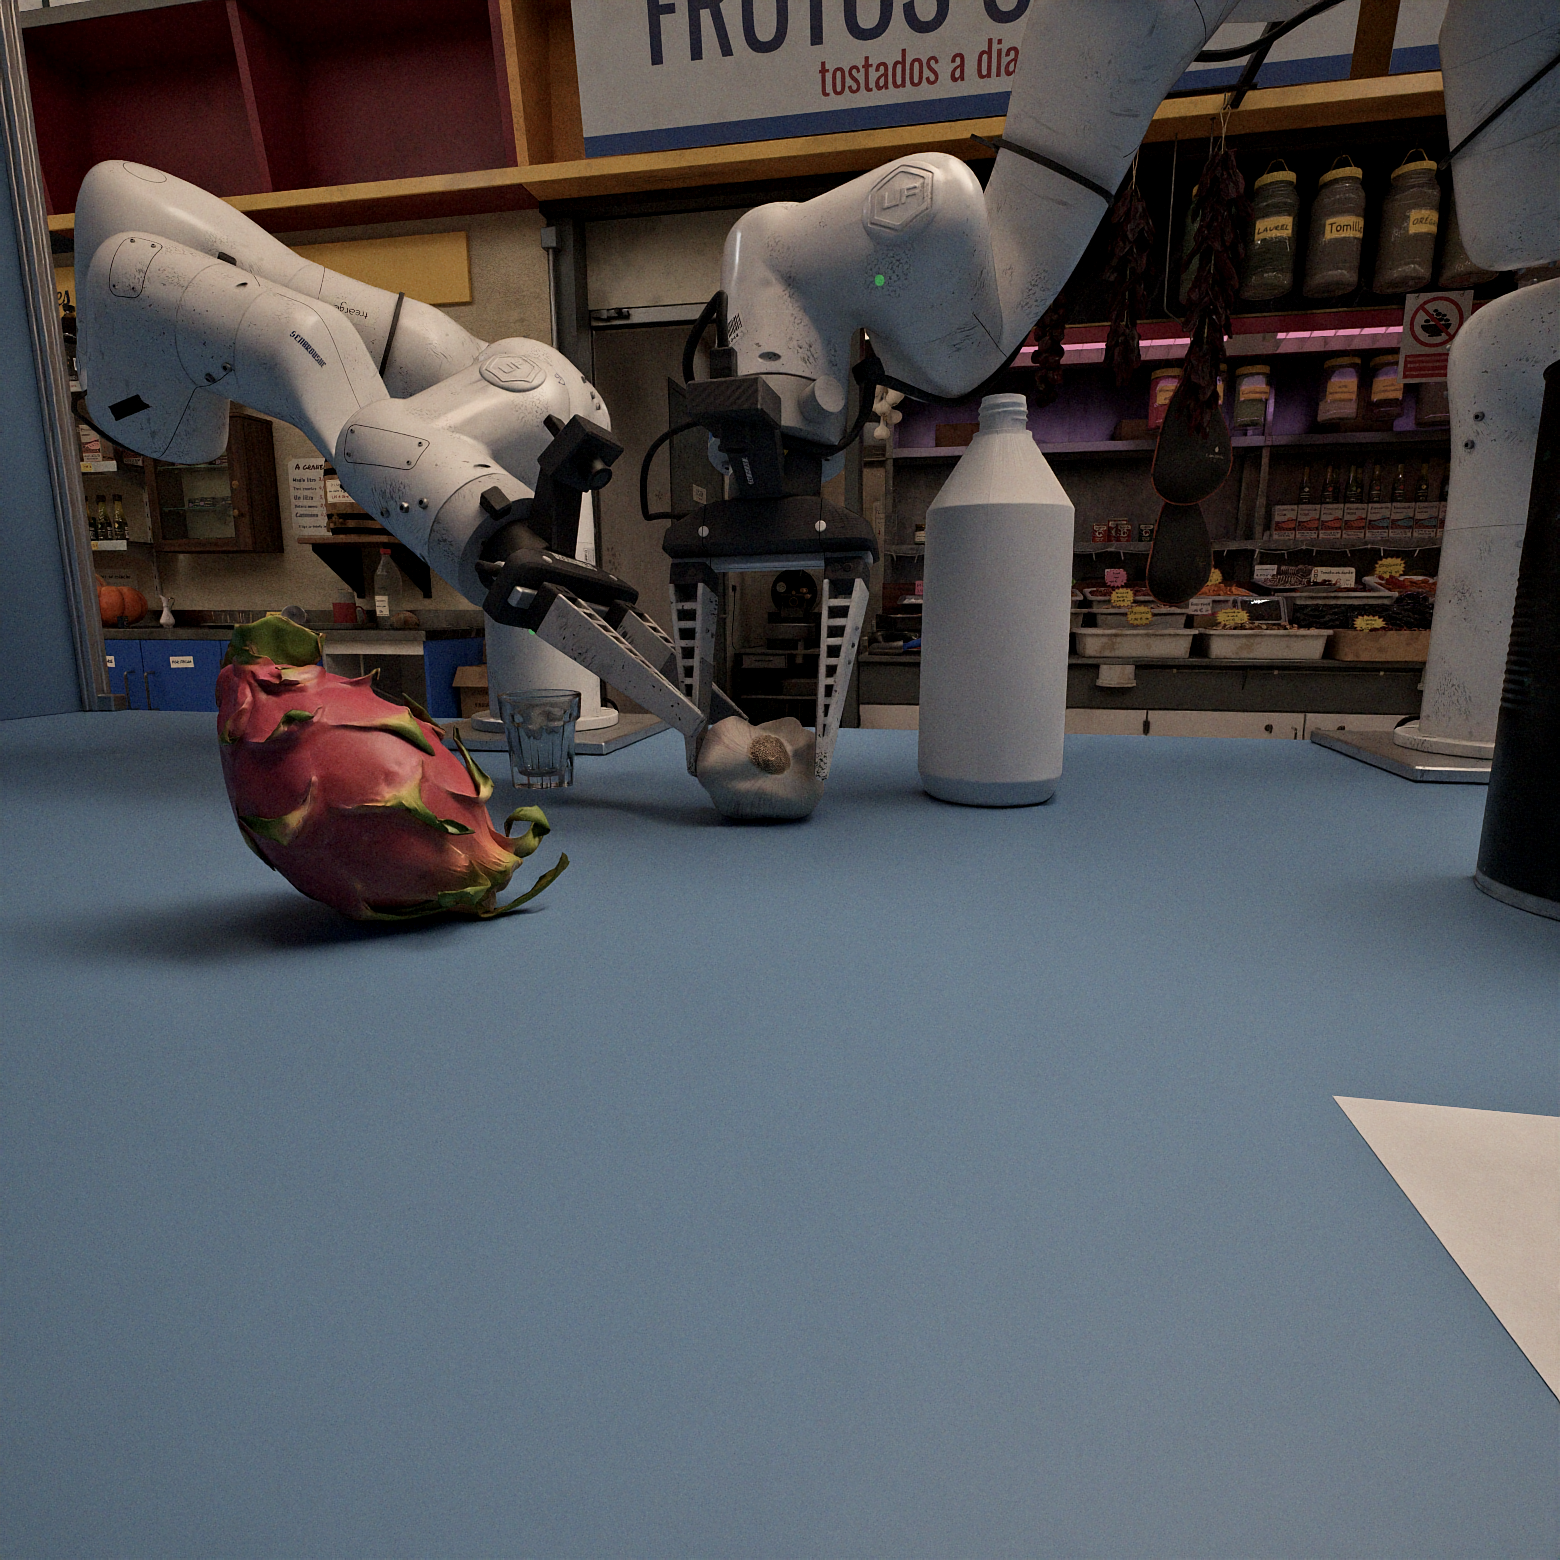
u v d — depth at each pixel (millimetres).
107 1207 172
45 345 926
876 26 2719
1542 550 331
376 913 309
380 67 3288
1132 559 4305
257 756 296
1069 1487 117
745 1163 186
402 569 3453
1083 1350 139
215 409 646
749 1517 114
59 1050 233
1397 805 518
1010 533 480
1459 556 627
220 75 3411
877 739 778
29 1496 116
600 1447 123
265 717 298
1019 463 487
